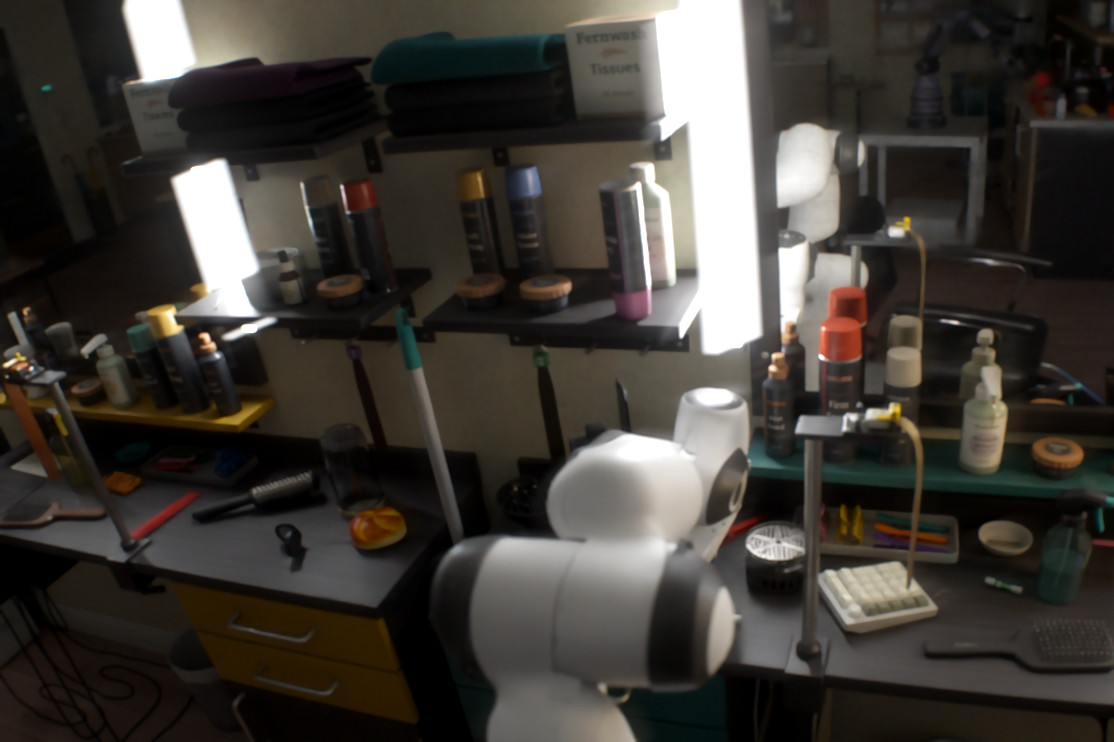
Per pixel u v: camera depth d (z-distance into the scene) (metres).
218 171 1.502
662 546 0.639
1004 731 1.617
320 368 1.678
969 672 1.101
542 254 1.301
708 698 1.235
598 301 1.241
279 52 1.346
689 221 1.285
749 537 1.314
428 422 1.385
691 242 1.302
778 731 1.726
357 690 1.522
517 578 0.620
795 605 1.264
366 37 1.288
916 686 1.096
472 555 0.645
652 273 1.248
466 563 0.640
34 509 1.720
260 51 1.356
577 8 1.169
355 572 1.455
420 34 1.259
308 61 1.301
